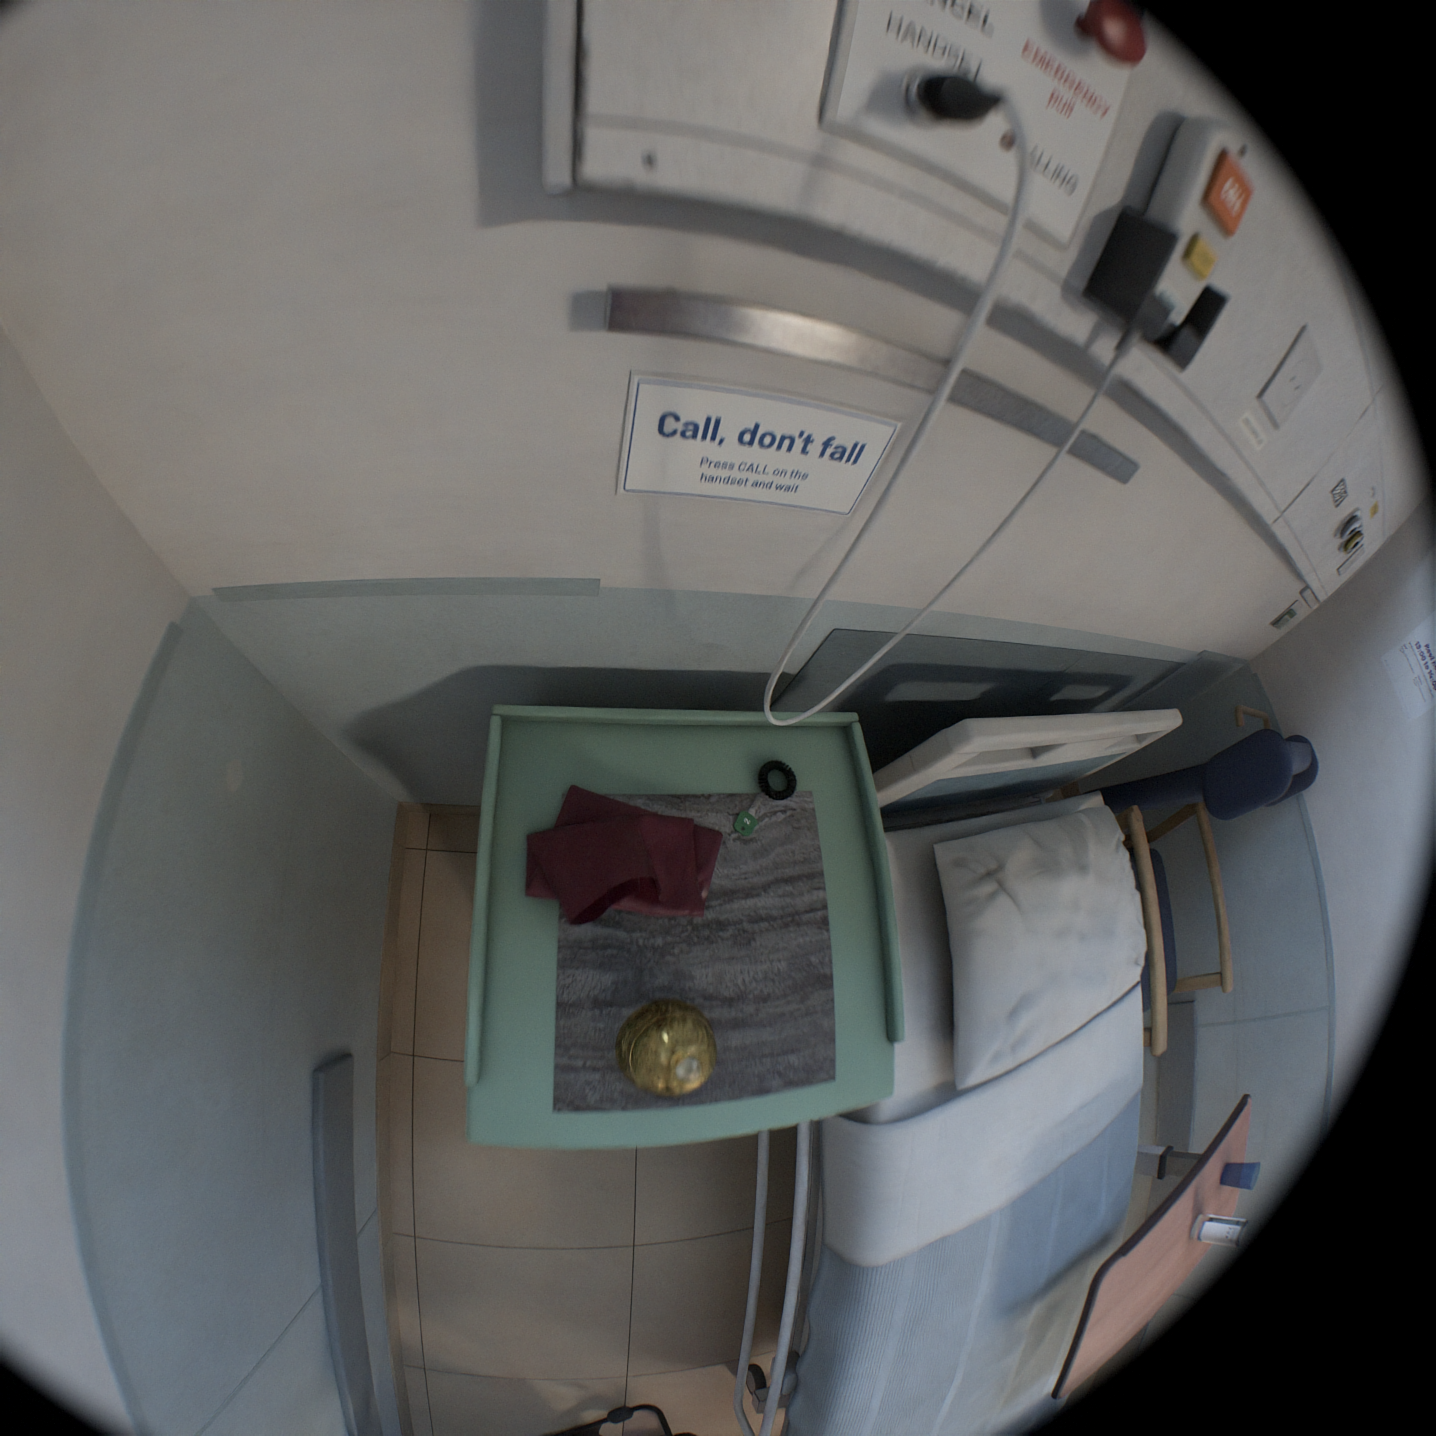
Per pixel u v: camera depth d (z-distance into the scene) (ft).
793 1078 1.086
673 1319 1.654
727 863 1.481
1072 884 1.545
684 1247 2.151
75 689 0.931
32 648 0.768
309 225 0.534
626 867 1.250
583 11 0.183
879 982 1.234
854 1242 1.041
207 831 1.537
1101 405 0.633
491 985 1.272
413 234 0.587
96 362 0.635
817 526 1.213
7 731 0.682
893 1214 1.030
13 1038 0.461
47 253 0.357
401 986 3.461
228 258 0.546
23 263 0.340
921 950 1.840
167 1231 0.559
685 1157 2.679
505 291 0.704
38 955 0.646
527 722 1.744
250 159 0.388
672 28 0.195
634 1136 1.016
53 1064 0.547
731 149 0.332
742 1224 2.240
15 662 0.712
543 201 0.550
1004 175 0.228
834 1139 1.541
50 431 0.706
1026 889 1.620
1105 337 0.363
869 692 2.097
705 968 1.301
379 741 2.718
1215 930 1.490
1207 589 1.053
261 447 0.967
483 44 0.289
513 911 1.398
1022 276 0.354
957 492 1.023
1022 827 1.913
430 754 2.889
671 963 1.313
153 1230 0.512
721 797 1.603
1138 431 0.635
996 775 1.931
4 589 0.659
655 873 1.274
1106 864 1.577
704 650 1.811
